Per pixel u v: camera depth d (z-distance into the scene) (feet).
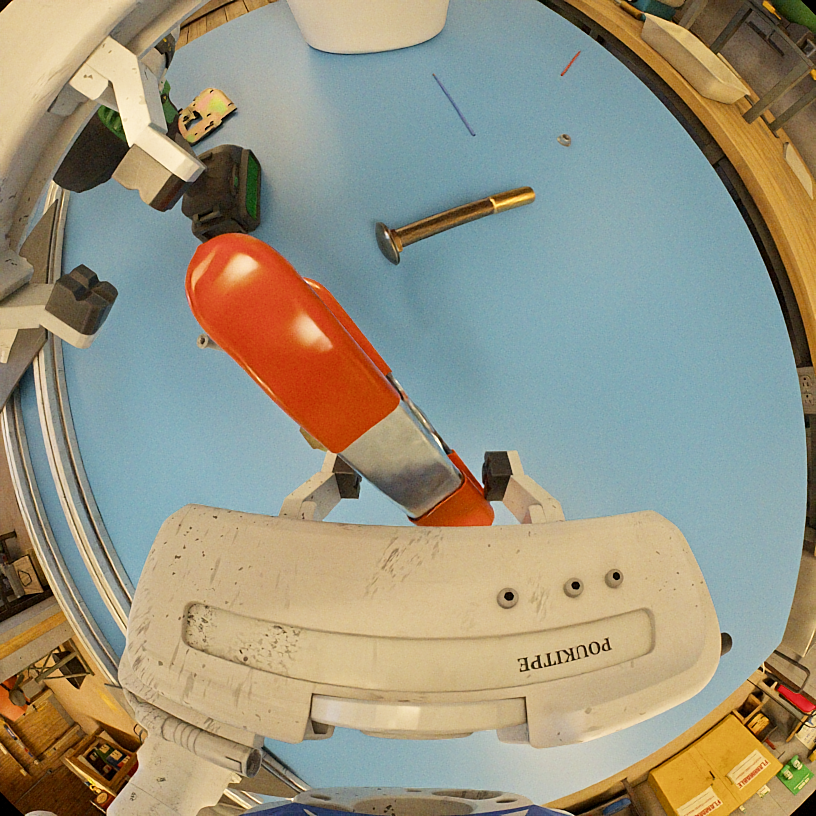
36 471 0.961
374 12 0.640
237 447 0.914
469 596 0.263
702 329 0.865
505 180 0.891
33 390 0.963
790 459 0.835
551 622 0.232
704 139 1.102
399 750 0.893
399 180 0.902
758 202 0.935
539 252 0.888
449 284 0.896
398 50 0.906
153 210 0.935
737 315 0.856
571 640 0.220
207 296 0.228
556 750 0.868
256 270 0.234
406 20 0.710
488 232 0.893
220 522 0.322
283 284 0.250
